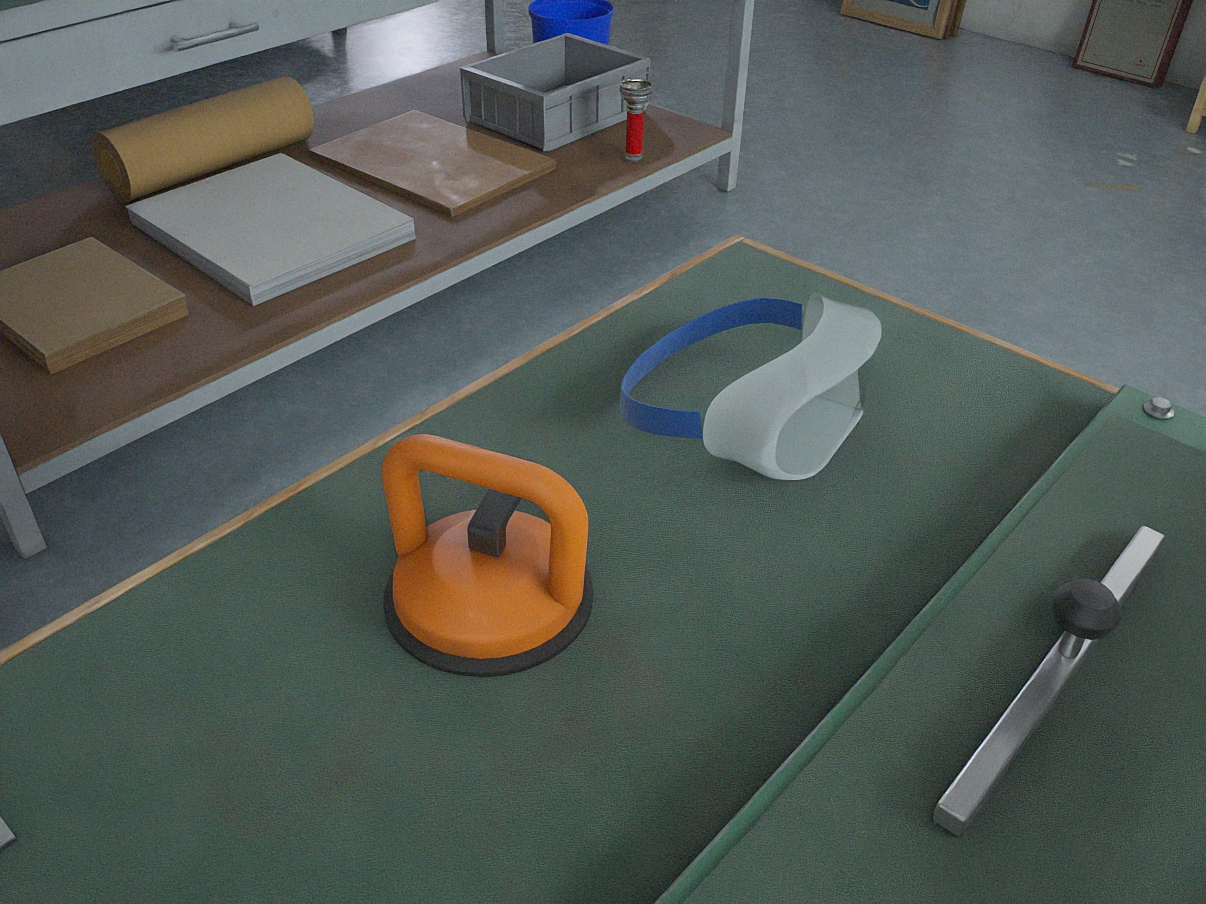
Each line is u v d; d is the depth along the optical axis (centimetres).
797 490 67.2
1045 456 70.3
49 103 148.4
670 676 55.4
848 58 380.9
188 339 198.7
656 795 49.8
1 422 178.0
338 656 56.1
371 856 47.1
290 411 210.1
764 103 344.2
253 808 48.9
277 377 219.2
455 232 233.7
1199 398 219.0
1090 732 49.9
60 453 173.4
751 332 81.6
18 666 55.0
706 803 49.5
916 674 52.5
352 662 55.8
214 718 52.8
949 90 357.6
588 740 52.2
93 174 295.1
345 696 54.0
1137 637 54.6
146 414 182.6
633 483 67.5
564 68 300.1
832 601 59.8
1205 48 358.2
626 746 52.0
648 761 51.3
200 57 162.5
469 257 226.5
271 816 48.6
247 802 49.1
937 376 77.4
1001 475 68.7
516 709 53.6
